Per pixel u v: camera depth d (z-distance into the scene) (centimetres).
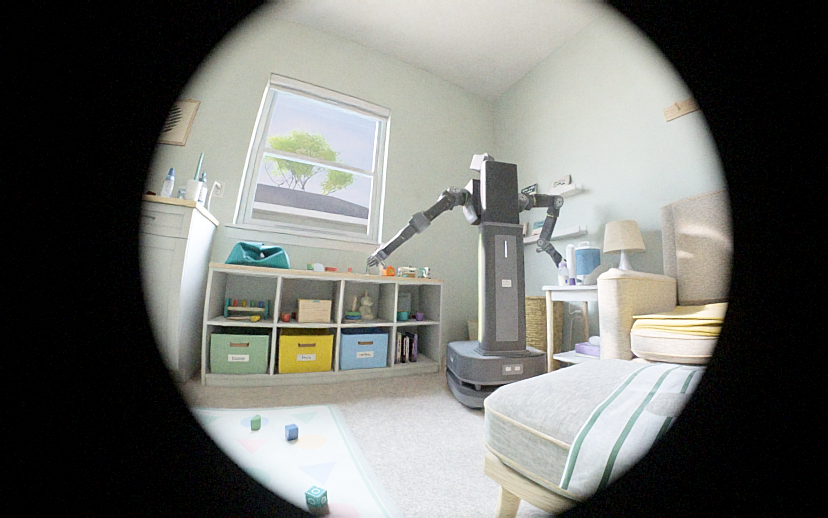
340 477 60.9
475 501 55.1
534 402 33.4
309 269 153.3
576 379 37.1
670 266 115.0
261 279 156.1
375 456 73.9
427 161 235.4
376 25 200.4
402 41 217.0
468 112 271.3
